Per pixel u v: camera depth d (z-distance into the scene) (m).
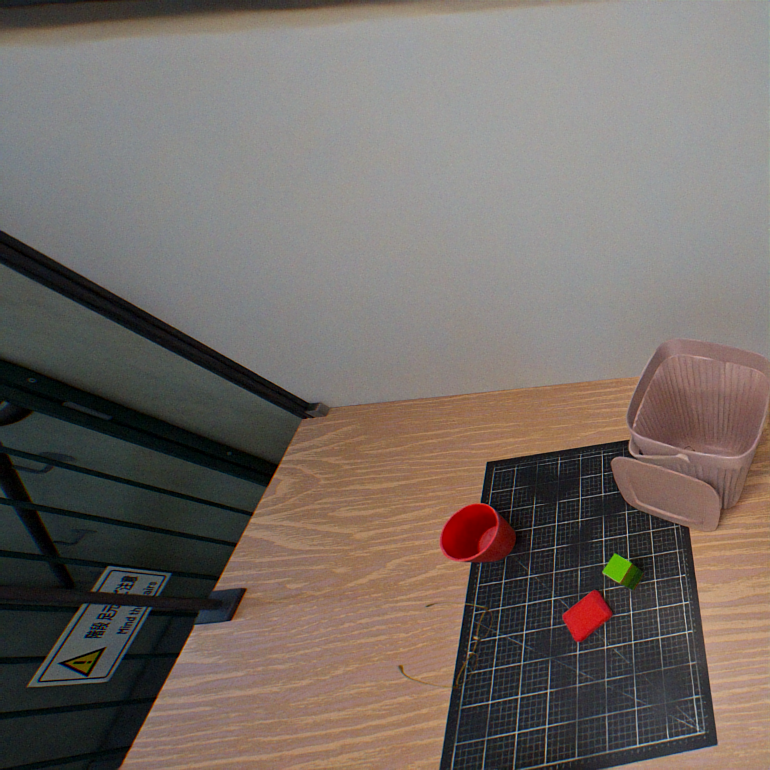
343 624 0.689
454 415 0.914
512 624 0.678
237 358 0.769
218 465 1.148
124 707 2.680
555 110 0.475
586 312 0.761
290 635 0.682
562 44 0.425
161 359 0.860
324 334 0.740
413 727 0.609
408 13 0.393
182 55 0.402
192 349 0.711
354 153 0.492
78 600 0.546
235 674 0.654
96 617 0.892
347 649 0.668
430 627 0.682
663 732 0.595
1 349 0.791
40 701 2.368
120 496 1.376
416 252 0.616
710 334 0.854
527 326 0.777
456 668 0.647
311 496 0.818
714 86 0.471
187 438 1.083
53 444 1.078
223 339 0.725
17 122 0.433
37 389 0.847
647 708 0.611
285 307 0.679
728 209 0.609
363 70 0.426
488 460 0.850
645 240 0.640
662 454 0.537
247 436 1.148
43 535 1.436
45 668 0.818
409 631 0.680
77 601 0.546
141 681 2.757
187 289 0.630
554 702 0.619
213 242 0.569
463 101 0.459
